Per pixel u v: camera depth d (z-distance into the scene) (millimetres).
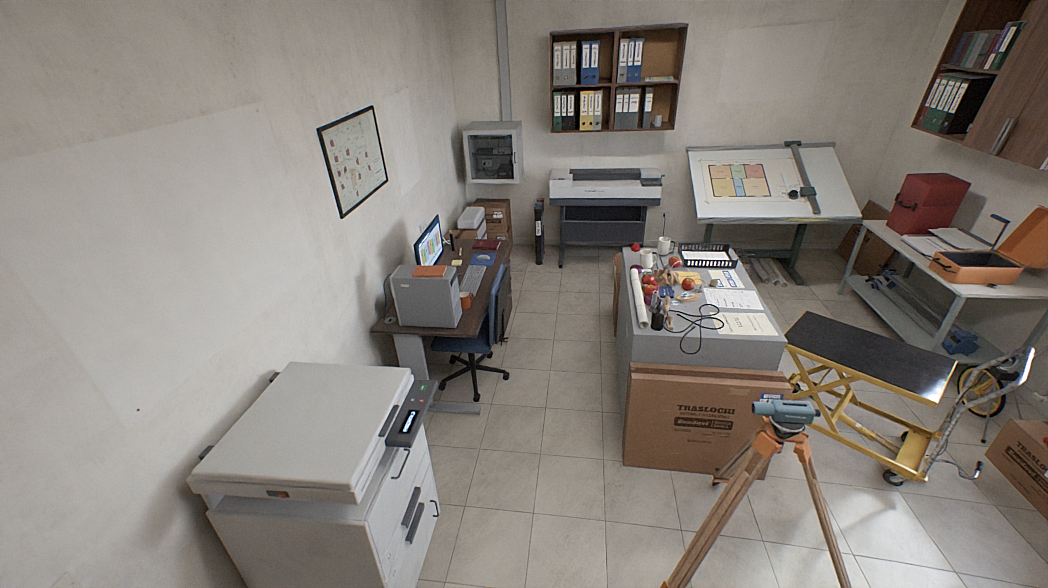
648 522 2543
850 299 4307
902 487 2693
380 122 3184
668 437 2677
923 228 3654
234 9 1913
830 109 4517
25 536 1302
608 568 2349
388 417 1830
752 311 2677
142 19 1550
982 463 2563
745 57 4393
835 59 4320
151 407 1594
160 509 1652
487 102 4901
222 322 1865
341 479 1584
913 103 4327
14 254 1241
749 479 1842
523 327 4158
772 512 2573
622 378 3167
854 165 4734
